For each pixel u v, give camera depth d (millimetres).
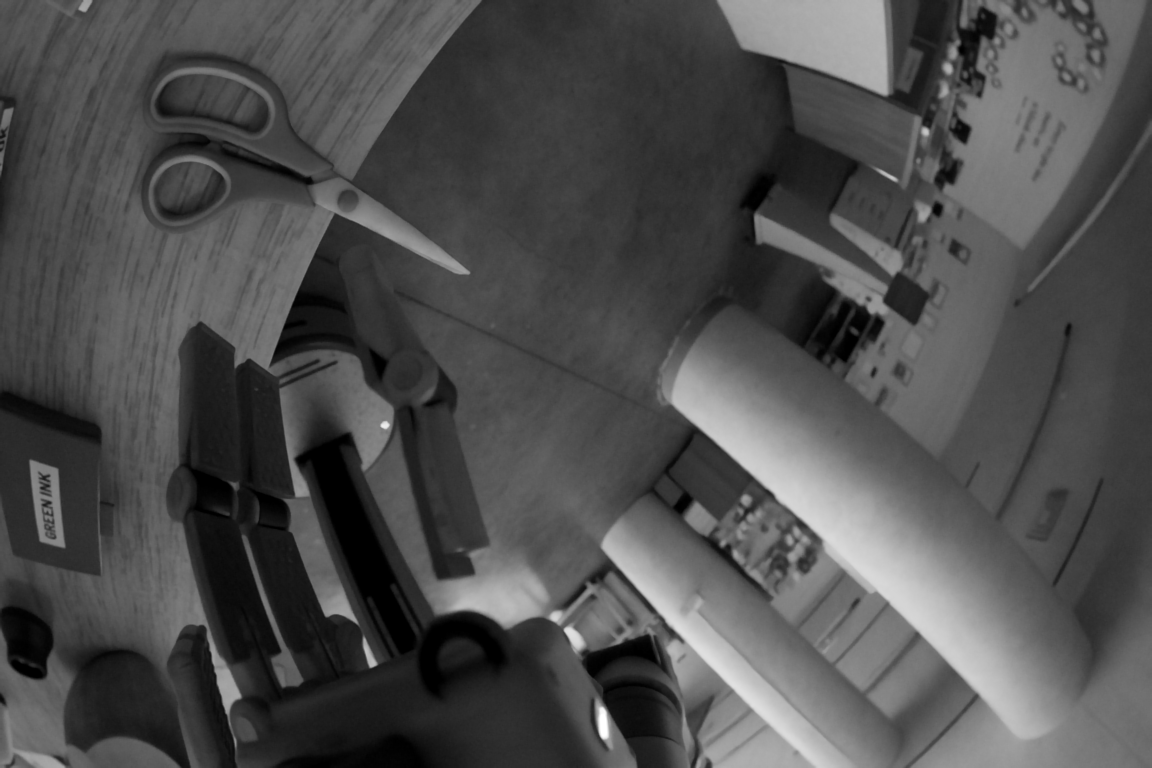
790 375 2248
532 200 1290
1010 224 5359
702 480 4009
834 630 6378
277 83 118
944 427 6588
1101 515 1022
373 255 109
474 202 1153
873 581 1883
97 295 96
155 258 115
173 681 56
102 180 76
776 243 2289
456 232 1173
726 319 2572
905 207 3117
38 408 77
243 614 67
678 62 1291
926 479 1672
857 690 2685
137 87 69
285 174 141
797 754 3730
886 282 1769
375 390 95
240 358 175
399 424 87
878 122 1421
